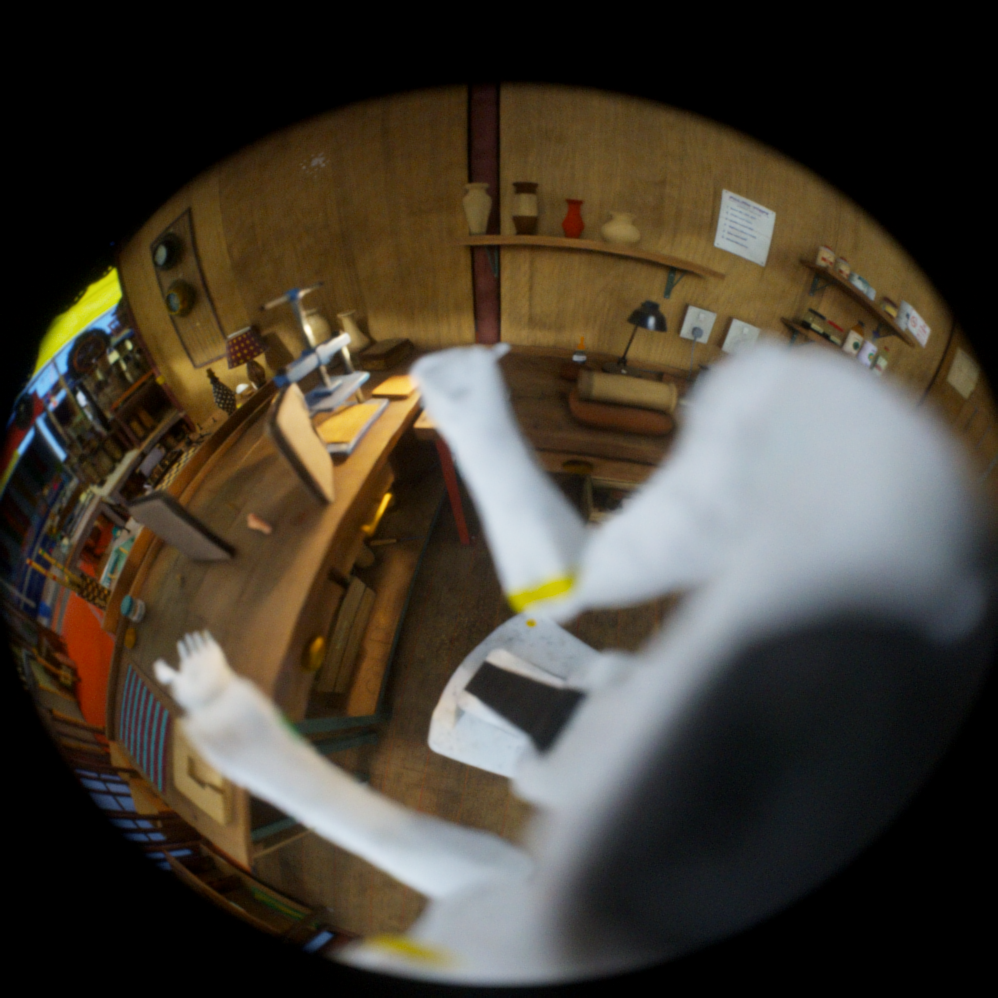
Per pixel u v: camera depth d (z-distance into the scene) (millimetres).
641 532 219
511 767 628
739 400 125
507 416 341
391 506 1332
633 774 78
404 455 1573
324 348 531
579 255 657
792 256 342
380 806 184
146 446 1161
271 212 342
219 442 782
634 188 351
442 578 1356
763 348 114
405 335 1026
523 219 489
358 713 858
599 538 258
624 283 724
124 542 567
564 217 523
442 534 1489
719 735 58
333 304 862
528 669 720
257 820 306
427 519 1329
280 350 1049
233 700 183
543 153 266
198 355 960
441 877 127
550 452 839
